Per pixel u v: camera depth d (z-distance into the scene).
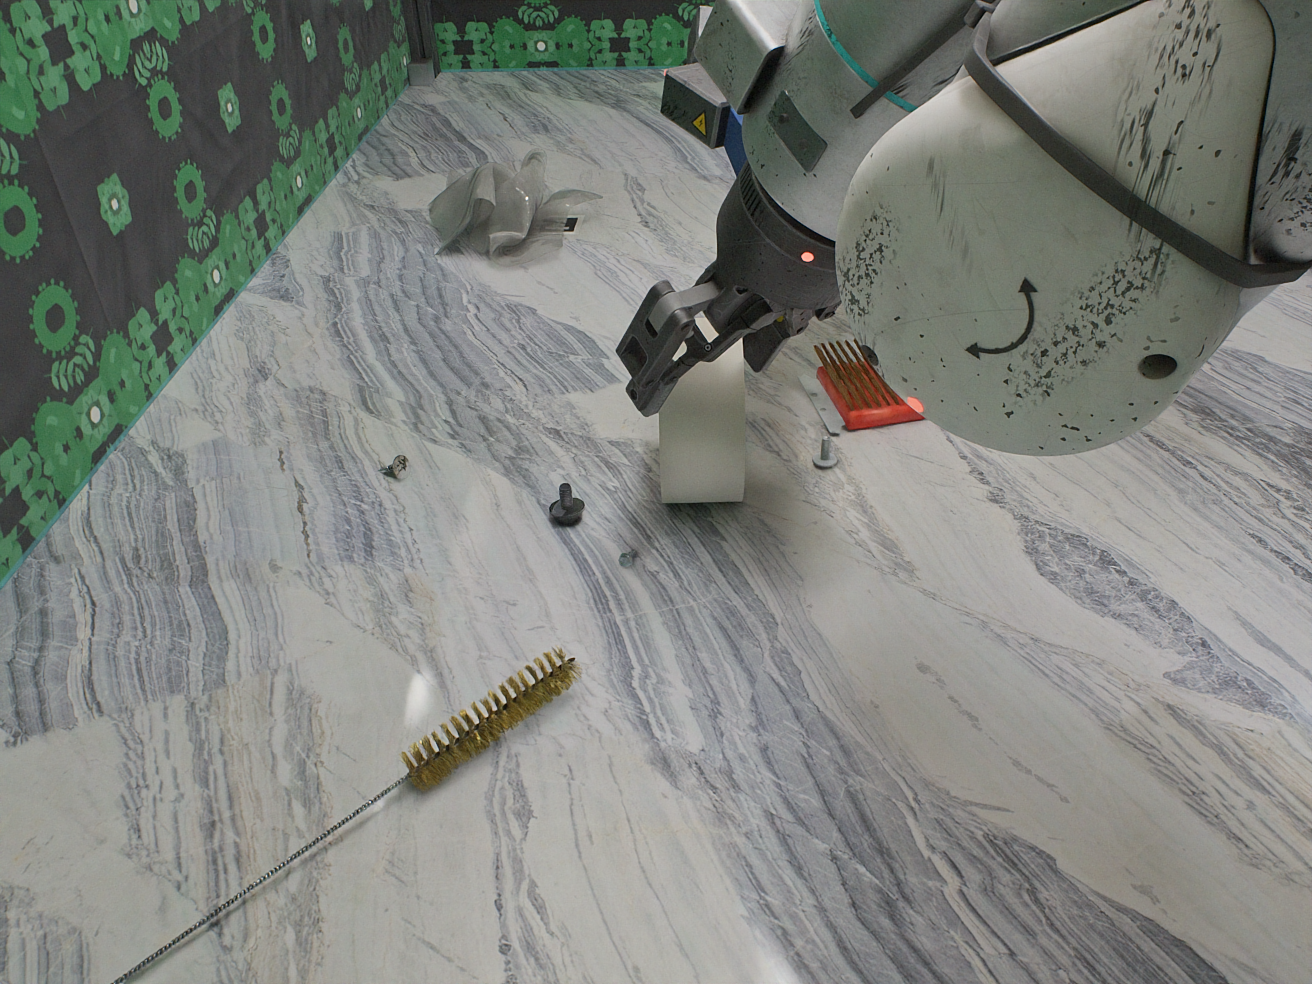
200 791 0.500
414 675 0.554
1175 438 0.702
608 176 1.107
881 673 0.545
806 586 0.599
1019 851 0.460
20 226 0.631
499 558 0.627
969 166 0.247
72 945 0.440
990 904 0.441
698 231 0.989
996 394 0.277
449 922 0.442
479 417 0.749
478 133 1.227
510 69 1.420
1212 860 0.454
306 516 0.665
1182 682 0.534
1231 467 0.674
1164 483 0.664
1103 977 0.415
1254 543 0.616
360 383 0.791
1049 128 0.229
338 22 1.135
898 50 0.370
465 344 0.833
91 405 0.704
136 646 0.578
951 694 0.532
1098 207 0.232
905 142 0.257
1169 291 0.234
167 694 0.549
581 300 0.886
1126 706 0.523
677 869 0.459
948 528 0.635
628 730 0.521
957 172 0.249
